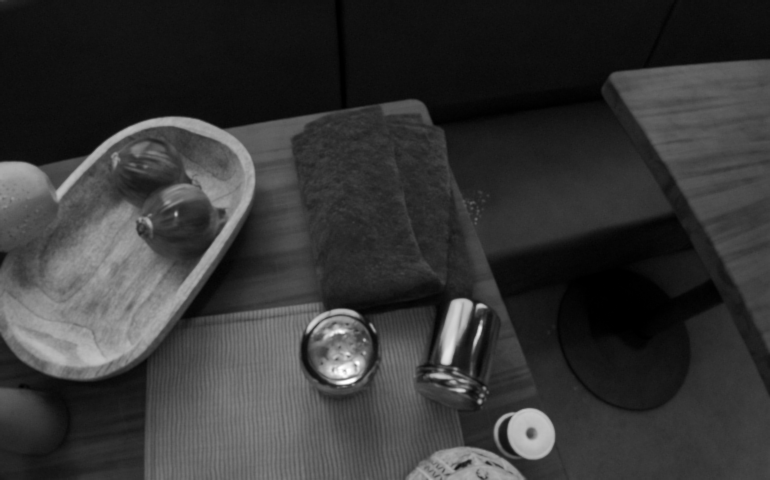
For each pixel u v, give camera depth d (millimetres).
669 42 884
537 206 847
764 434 1090
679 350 1178
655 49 896
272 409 384
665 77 624
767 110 614
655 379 1134
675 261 1332
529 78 875
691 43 901
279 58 702
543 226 827
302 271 448
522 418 354
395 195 456
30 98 624
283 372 399
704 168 547
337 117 505
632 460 1056
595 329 1186
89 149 732
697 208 516
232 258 450
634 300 1232
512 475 263
